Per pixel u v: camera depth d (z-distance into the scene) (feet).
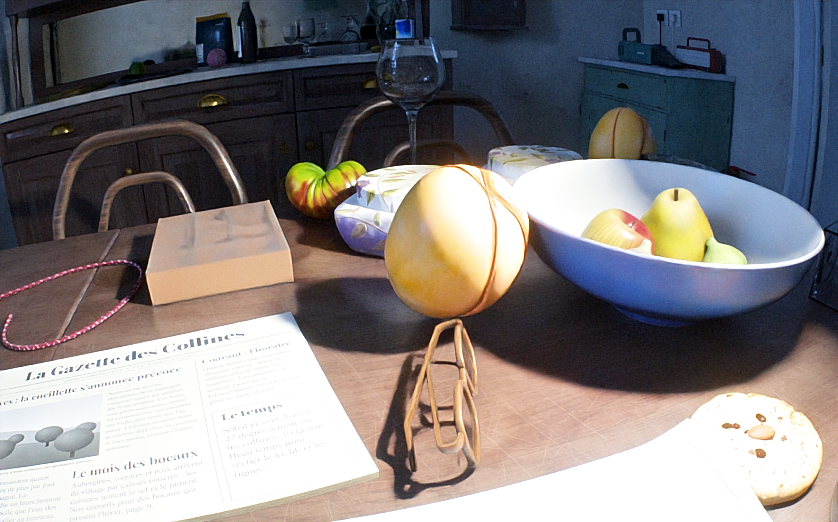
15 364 1.306
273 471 0.977
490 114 3.219
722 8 6.553
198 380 1.251
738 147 6.967
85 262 2.014
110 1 6.084
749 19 6.100
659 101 6.737
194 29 6.602
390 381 1.273
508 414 1.141
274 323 1.504
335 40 7.201
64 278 1.872
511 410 1.153
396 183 1.903
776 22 5.625
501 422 1.118
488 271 1.252
